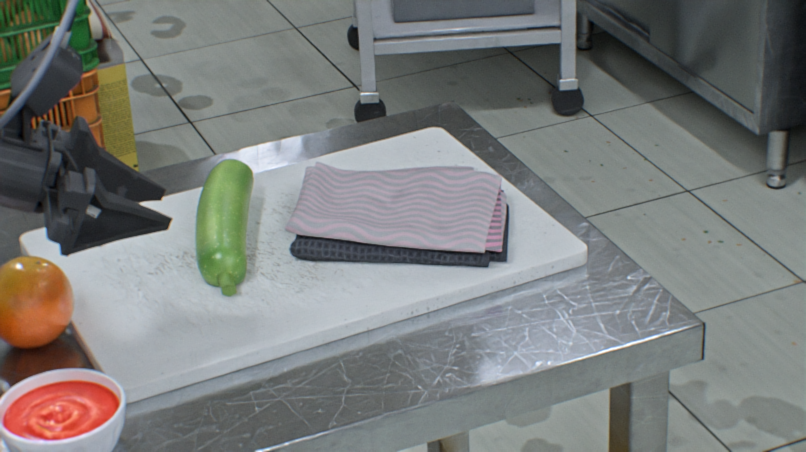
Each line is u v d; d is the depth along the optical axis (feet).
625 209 11.148
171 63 13.552
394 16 12.168
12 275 4.690
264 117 12.604
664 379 4.918
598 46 13.481
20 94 3.766
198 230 5.076
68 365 4.739
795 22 10.766
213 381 4.640
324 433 4.418
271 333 4.747
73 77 3.906
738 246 10.671
